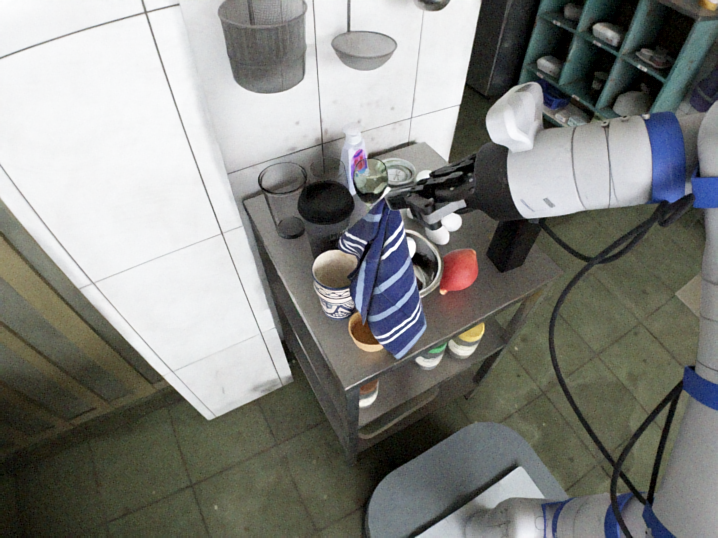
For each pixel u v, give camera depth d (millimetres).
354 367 643
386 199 441
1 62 372
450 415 1319
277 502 1149
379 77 851
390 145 1023
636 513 366
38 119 439
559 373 357
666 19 1722
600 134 267
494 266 772
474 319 699
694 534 230
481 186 333
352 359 652
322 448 1252
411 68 872
